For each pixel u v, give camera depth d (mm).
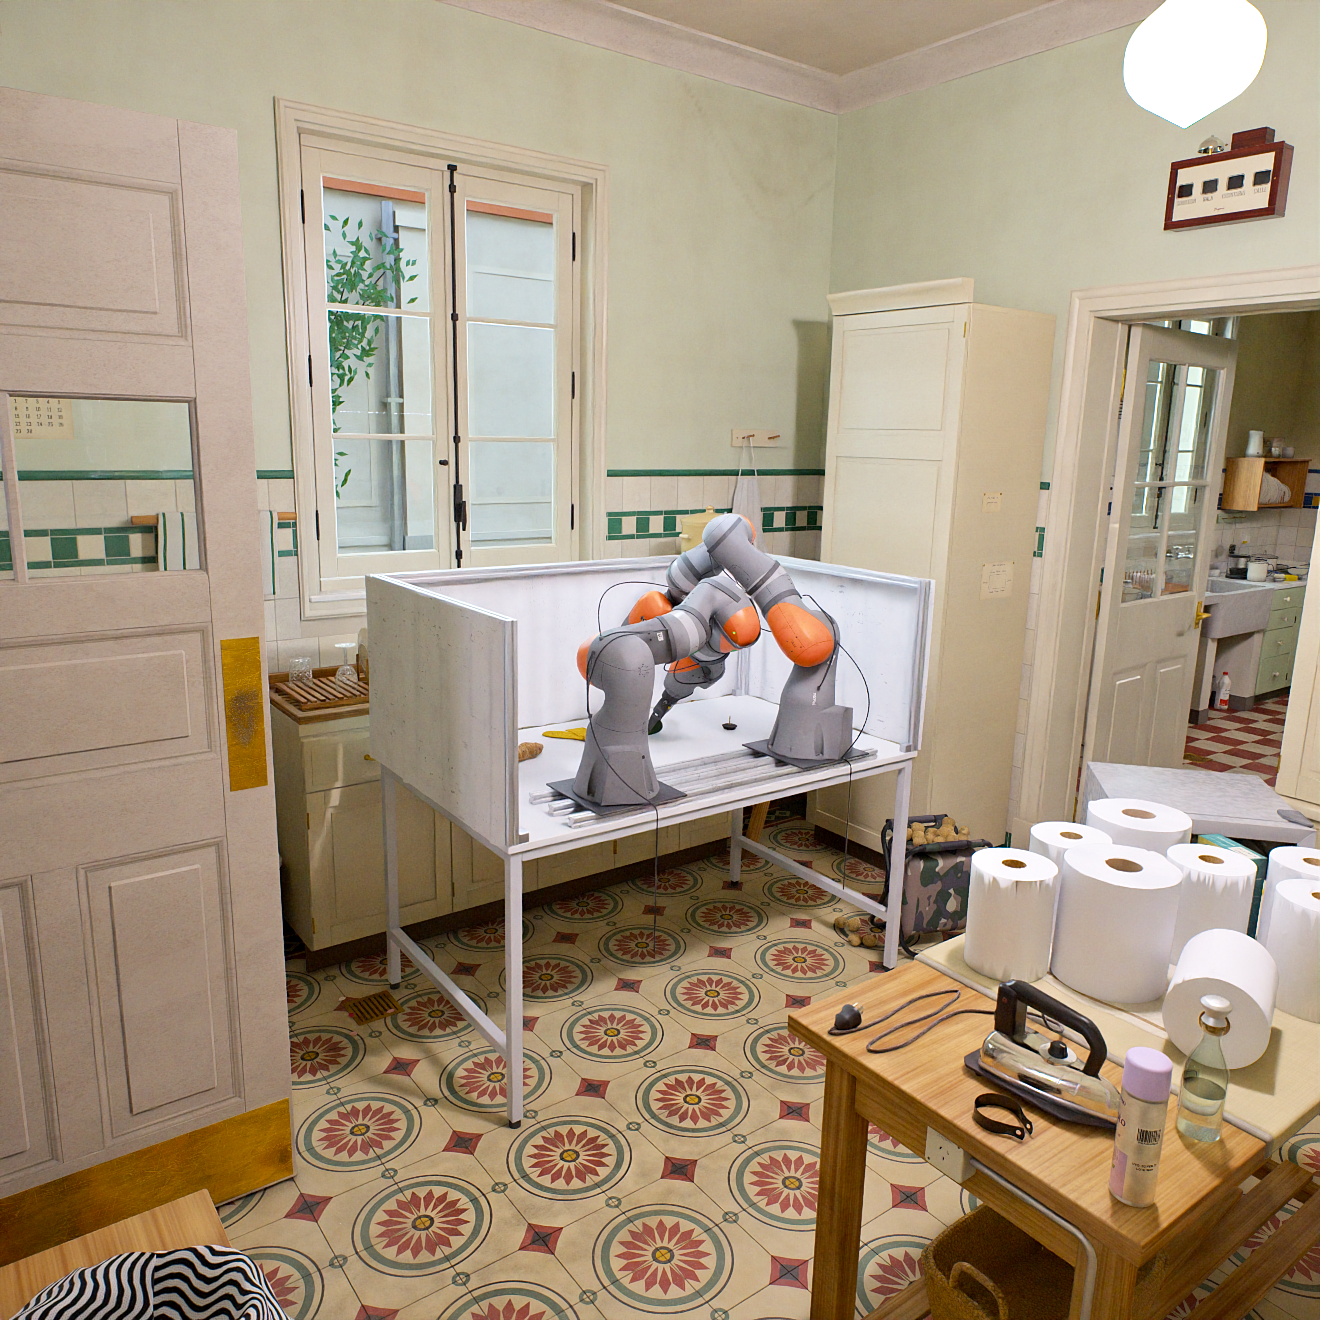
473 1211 2445
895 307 3972
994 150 4201
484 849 3740
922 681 3367
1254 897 2048
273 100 3394
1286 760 3044
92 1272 1026
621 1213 2449
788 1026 1815
